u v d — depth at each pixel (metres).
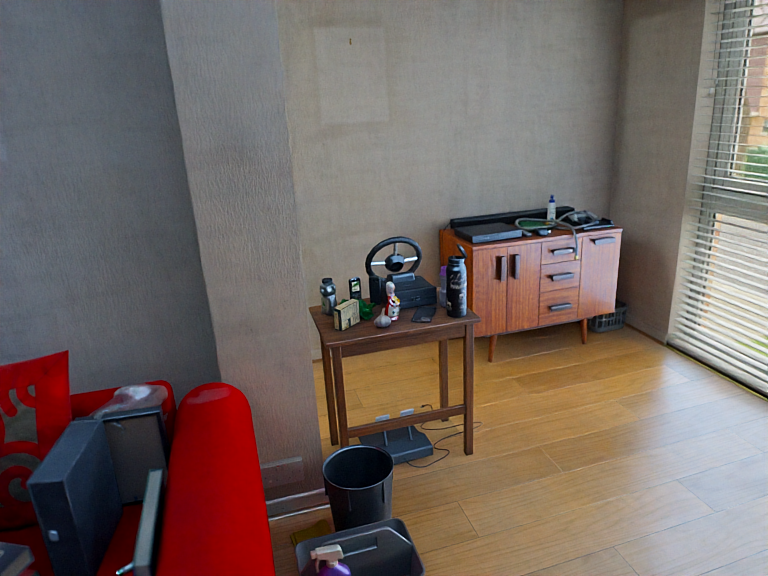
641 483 2.043
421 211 3.094
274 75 1.542
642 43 2.981
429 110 2.932
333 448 2.362
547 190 3.288
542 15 2.951
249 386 1.807
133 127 1.631
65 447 1.216
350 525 1.774
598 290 3.044
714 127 2.752
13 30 1.469
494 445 2.324
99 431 1.304
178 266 1.794
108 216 1.686
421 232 3.133
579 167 3.304
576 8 2.994
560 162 3.256
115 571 1.225
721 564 1.664
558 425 2.438
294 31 2.622
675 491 1.990
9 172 1.570
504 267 2.787
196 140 1.534
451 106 2.960
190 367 1.909
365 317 2.126
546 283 2.928
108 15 1.525
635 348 3.120
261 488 1.570
